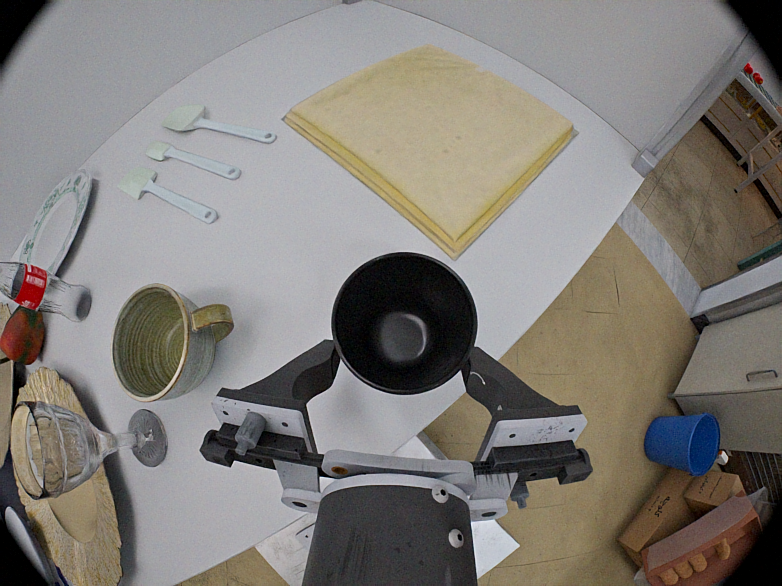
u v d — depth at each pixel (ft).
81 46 0.675
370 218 0.911
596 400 3.007
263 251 0.890
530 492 2.719
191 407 0.739
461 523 0.227
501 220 0.897
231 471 0.680
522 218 0.898
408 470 0.279
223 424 0.357
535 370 3.185
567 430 0.327
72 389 0.663
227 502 0.648
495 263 0.851
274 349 0.792
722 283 2.836
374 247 0.879
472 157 0.913
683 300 3.334
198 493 0.652
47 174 1.000
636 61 0.726
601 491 2.611
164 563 0.551
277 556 1.376
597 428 2.893
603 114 1.063
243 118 1.120
